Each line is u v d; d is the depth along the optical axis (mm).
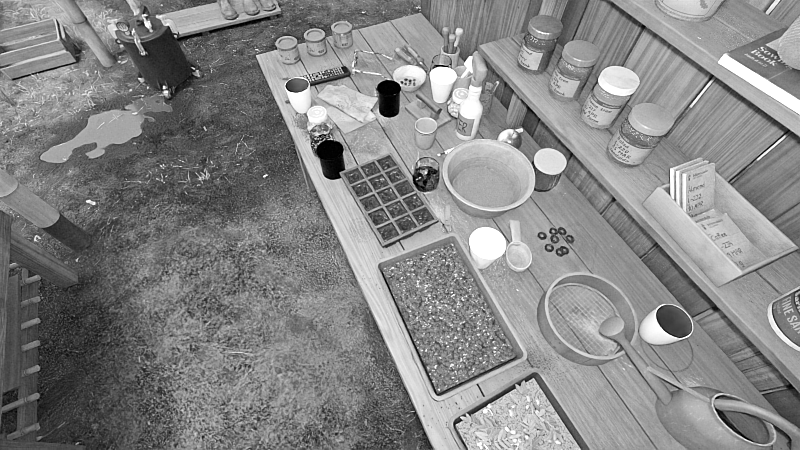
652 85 923
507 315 1025
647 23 679
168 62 2512
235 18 3052
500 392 873
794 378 640
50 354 1754
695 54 627
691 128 877
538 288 1066
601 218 1190
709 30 643
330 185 1245
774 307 676
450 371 912
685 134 894
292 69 1547
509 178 1245
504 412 869
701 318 1035
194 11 3097
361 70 1549
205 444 1575
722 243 738
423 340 950
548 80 1021
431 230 1160
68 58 2785
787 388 954
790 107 543
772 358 661
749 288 717
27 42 2839
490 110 1437
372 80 1518
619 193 831
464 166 1259
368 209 1139
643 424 893
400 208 1146
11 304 1606
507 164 1233
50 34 2870
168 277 1954
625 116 952
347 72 1510
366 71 1546
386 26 1710
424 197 1224
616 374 950
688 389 807
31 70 2733
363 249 1124
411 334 958
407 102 1454
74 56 2825
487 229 1051
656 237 785
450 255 1074
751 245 739
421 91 1388
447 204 1190
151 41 2367
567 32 1093
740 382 945
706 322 1022
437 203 1212
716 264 702
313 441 1583
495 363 923
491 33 1399
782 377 895
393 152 1322
